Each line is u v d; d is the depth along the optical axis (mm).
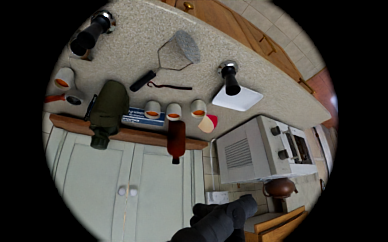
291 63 865
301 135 717
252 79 415
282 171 475
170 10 244
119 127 414
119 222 508
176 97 491
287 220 547
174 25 270
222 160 756
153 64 361
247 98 491
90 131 574
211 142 843
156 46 314
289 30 1001
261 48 585
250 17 949
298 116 627
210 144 915
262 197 912
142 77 377
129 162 644
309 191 1008
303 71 1413
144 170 667
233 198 803
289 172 495
